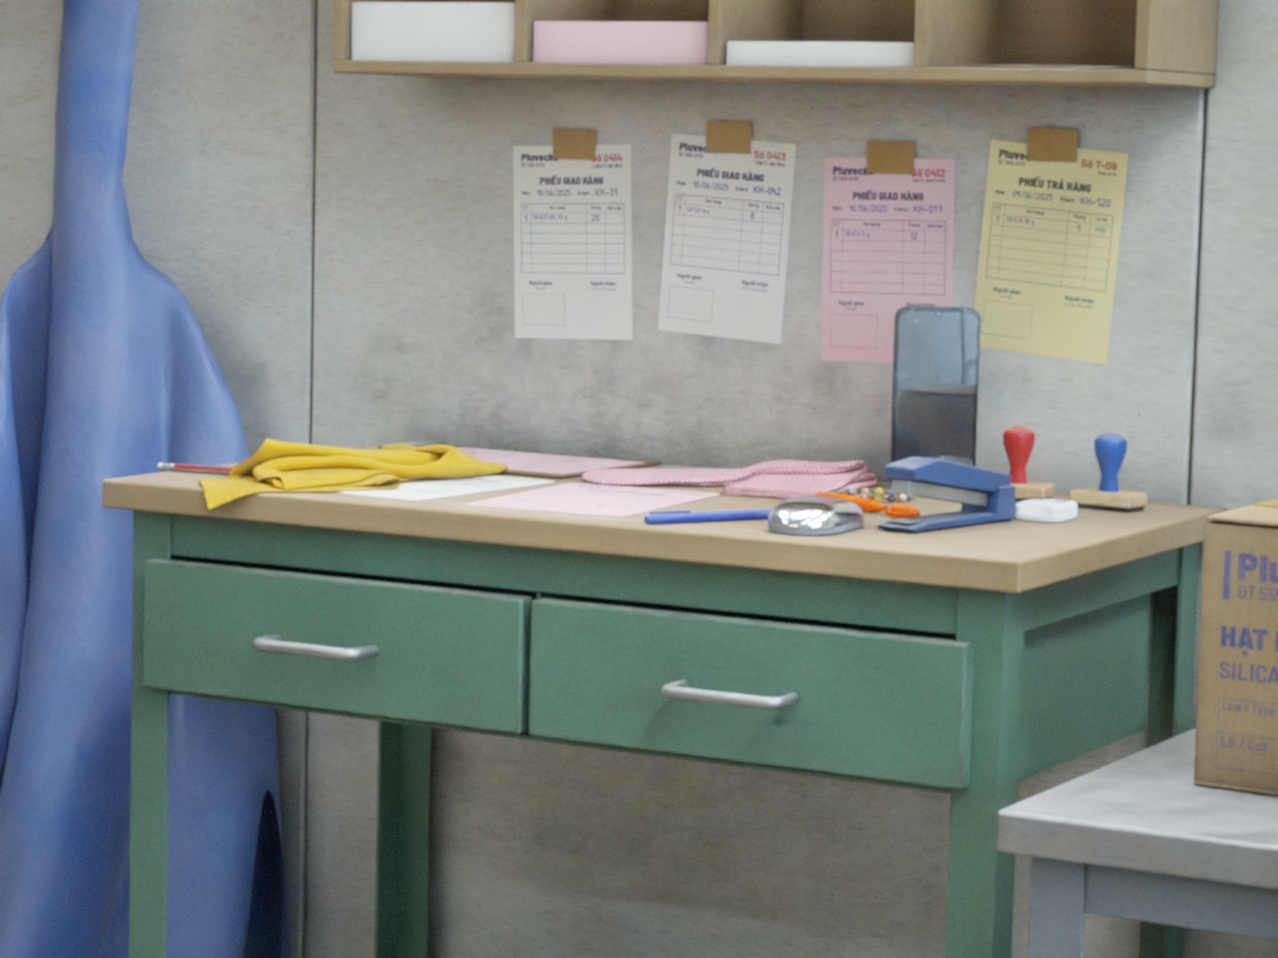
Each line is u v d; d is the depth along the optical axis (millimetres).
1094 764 3014
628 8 3182
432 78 3301
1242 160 2901
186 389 3392
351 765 3415
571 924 3301
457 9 3093
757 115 3128
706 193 3159
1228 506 2932
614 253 3214
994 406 3034
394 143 3329
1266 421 2909
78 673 3341
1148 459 2965
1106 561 2674
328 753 3428
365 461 2952
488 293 3289
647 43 2998
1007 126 3006
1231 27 2896
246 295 3433
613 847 3270
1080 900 2318
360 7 3145
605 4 3172
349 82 3349
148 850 2970
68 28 3416
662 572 2694
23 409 3512
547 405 3266
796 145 3111
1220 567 2403
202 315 3462
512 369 3283
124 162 3398
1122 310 2966
